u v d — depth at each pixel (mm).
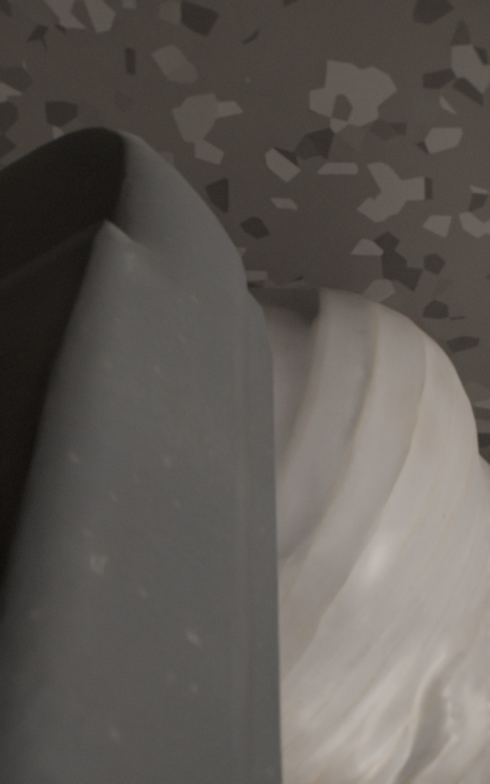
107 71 87
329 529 70
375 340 77
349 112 85
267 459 51
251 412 52
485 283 93
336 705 73
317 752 73
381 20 80
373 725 75
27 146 93
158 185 56
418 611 75
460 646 78
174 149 91
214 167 91
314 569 70
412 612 75
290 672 71
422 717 76
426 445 74
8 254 56
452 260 92
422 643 76
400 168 88
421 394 76
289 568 70
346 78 84
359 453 72
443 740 76
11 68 89
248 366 54
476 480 79
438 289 94
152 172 56
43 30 86
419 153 86
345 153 88
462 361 99
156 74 87
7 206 61
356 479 71
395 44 81
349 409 73
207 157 90
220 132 89
